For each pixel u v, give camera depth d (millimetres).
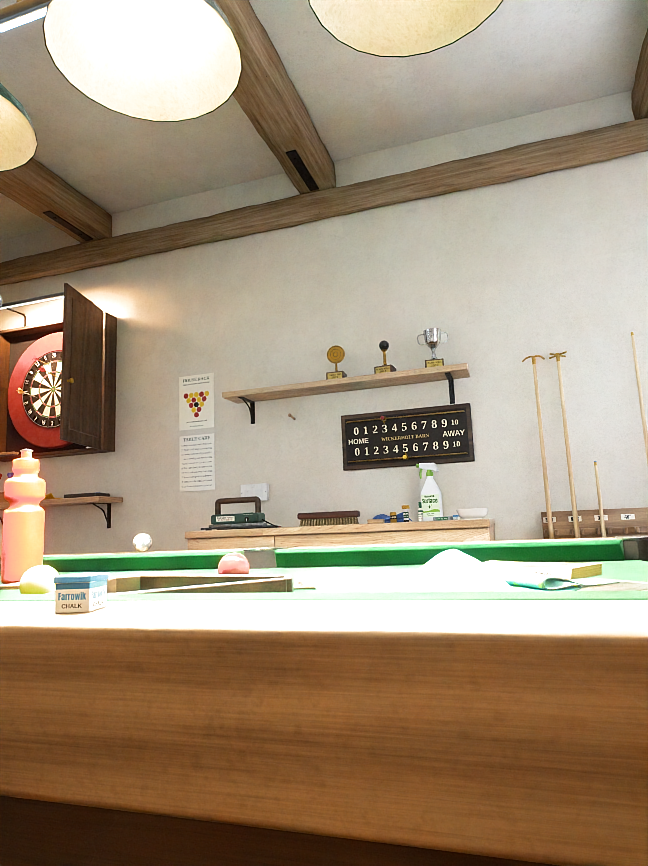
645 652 230
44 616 349
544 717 238
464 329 2788
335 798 259
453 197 2893
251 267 3197
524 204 2779
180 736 286
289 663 274
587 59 2506
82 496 3130
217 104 1195
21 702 317
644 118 2599
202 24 1109
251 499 2634
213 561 1341
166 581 795
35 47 2328
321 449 2931
